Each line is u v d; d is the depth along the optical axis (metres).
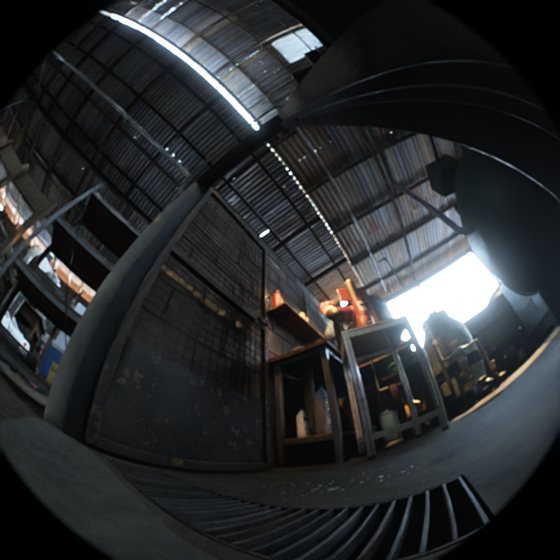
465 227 0.409
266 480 0.467
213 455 0.619
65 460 0.087
